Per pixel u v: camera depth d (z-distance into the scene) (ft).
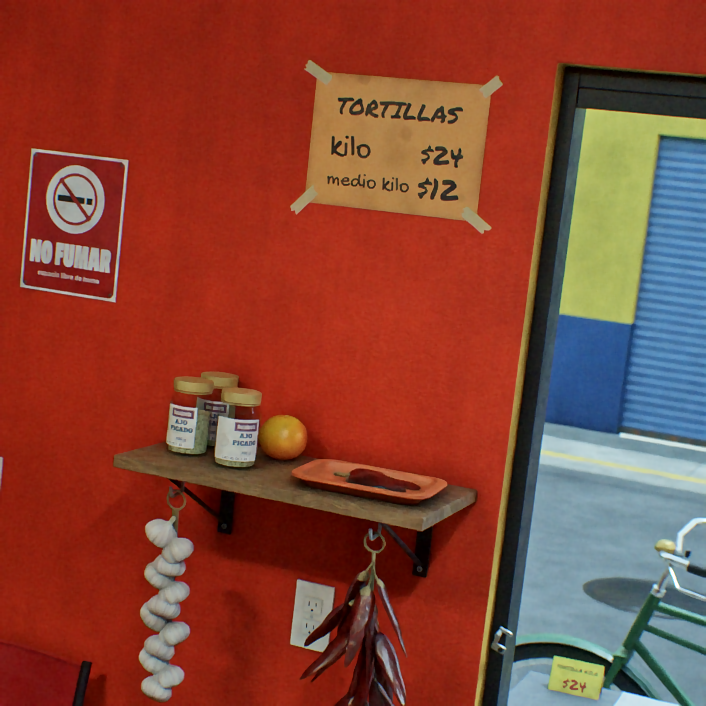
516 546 7.859
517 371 7.655
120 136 8.441
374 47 7.815
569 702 8.435
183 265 8.349
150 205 8.401
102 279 8.549
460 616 7.870
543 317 7.709
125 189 8.448
